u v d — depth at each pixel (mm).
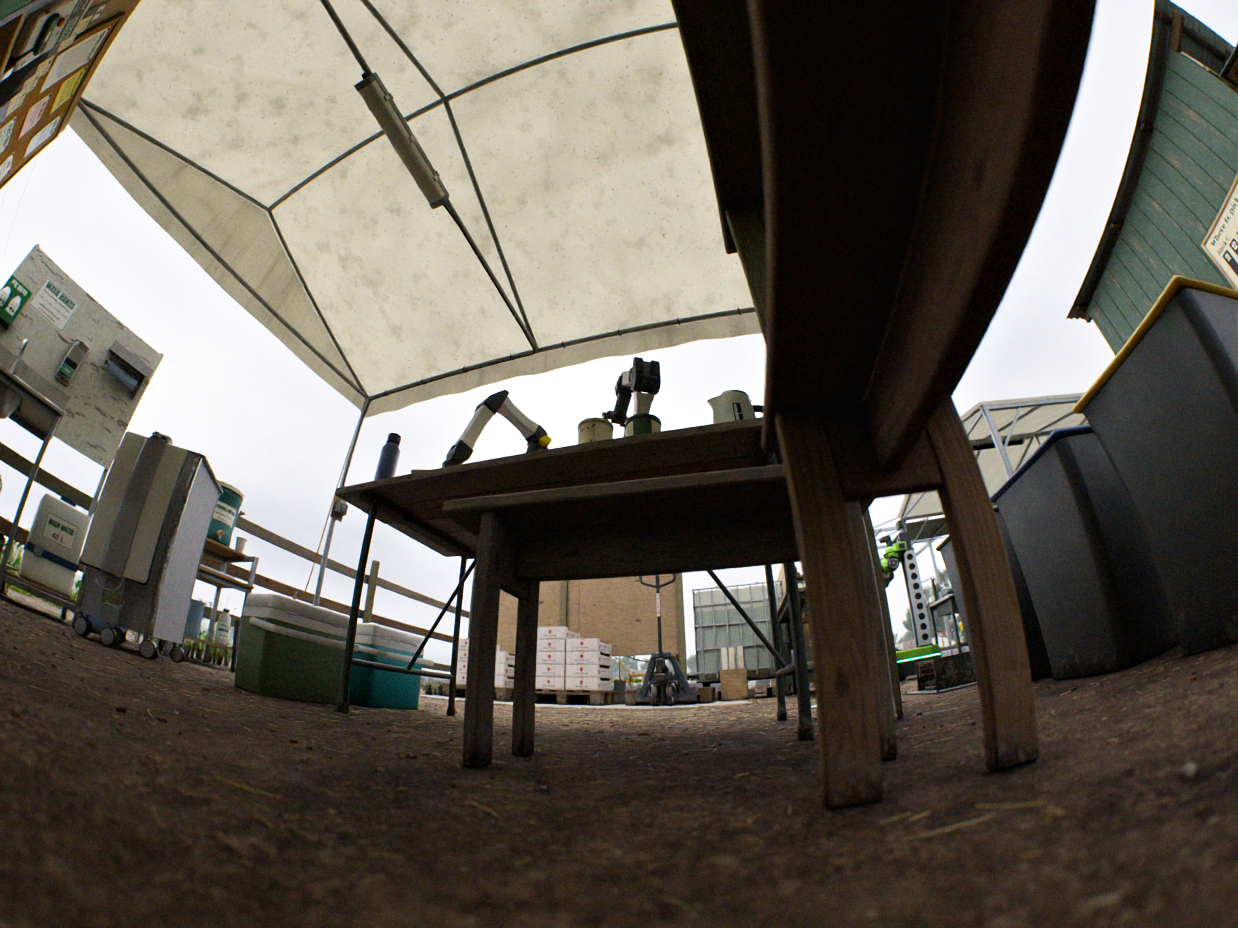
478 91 1620
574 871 222
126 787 141
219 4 615
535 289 2381
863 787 304
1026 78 91
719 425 1071
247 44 877
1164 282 1202
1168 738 140
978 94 128
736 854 240
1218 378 233
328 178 1886
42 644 385
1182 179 748
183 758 251
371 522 1342
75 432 1234
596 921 158
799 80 181
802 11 142
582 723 1582
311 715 853
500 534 754
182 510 1269
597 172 1887
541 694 4196
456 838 263
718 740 939
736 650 4327
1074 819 128
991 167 146
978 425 3840
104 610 899
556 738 1041
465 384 2768
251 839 164
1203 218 715
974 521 371
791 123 207
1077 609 623
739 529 737
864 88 176
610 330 2537
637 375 1434
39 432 1008
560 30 1349
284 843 177
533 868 224
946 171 188
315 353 2469
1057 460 668
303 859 165
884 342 393
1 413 682
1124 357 426
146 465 1133
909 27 133
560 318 2498
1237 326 209
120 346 1418
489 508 733
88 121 633
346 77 1304
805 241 288
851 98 184
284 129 1443
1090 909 57
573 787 481
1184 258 974
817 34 152
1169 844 53
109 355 1425
